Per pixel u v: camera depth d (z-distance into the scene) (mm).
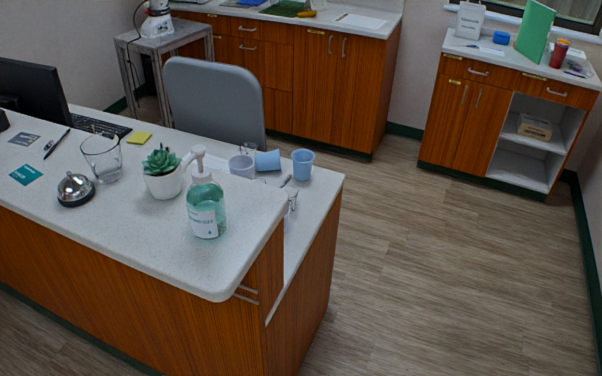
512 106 2551
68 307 1536
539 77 2022
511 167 2593
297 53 2446
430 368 1662
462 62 2158
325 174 1446
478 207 2458
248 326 985
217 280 701
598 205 2129
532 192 2519
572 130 2204
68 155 974
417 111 2870
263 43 2492
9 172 918
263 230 796
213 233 756
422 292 1970
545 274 2051
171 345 1283
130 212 823
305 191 1373
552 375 1612
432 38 2518
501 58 2069
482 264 2108
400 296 1952
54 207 828
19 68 1166
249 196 870
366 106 2481
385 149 2907
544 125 2302
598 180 2209
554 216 2408
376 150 2894
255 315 938
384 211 2412
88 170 928
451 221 2358
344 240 2229
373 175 2673
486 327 1812
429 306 1907
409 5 2450
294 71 2530
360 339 1773
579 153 2533
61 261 1262
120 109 3253
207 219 731
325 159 2793
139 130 1647
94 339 1635
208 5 2527
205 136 1724
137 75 3329
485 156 2434
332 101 2554
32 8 2239
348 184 2595
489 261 2124
